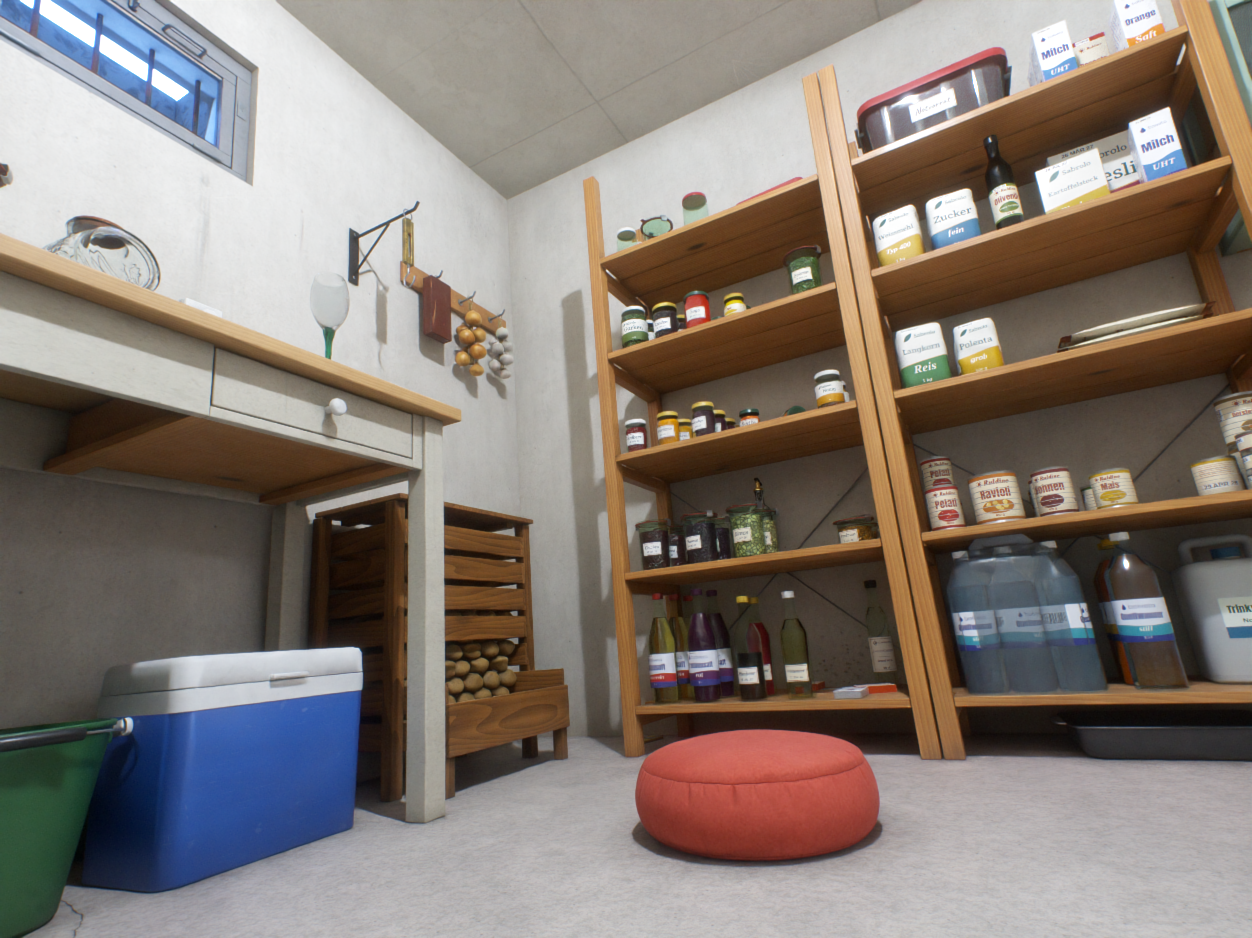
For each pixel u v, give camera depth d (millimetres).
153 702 1096
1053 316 1893
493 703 1656
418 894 898
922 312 1975
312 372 1232
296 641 1619
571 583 2495
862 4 2246
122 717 1132
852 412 1746
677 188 2592
